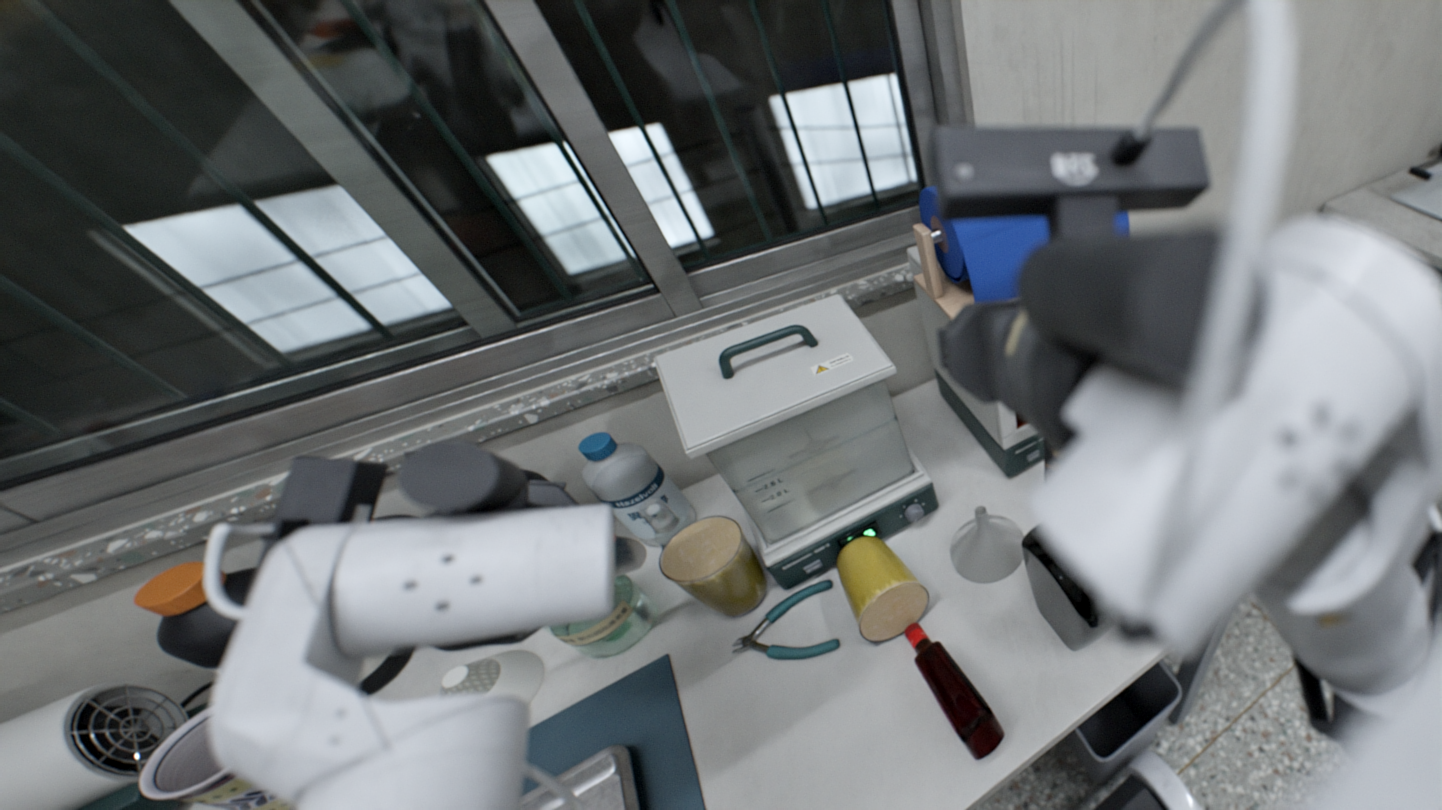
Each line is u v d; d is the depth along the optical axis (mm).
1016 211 254
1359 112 1349
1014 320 264
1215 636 973
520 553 299
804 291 825
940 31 734
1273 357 146
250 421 572
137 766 546
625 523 731
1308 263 153
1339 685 295
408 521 293
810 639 689
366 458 617
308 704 231
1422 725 72
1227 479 141
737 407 580
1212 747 1283
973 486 848
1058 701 643
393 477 642
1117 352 141
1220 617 151
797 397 591
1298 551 223
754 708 635
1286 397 143
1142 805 1028
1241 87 1074
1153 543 128
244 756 222
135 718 576
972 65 758
